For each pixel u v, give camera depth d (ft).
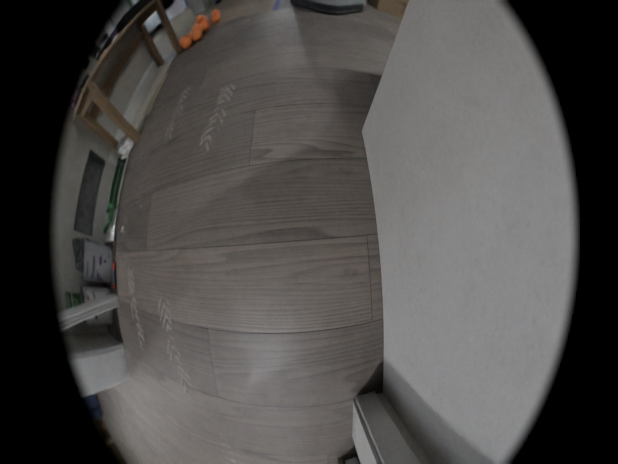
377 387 1.093
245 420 0.981
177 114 1.449
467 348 0.365
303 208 1.305
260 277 1.205
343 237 1.283
